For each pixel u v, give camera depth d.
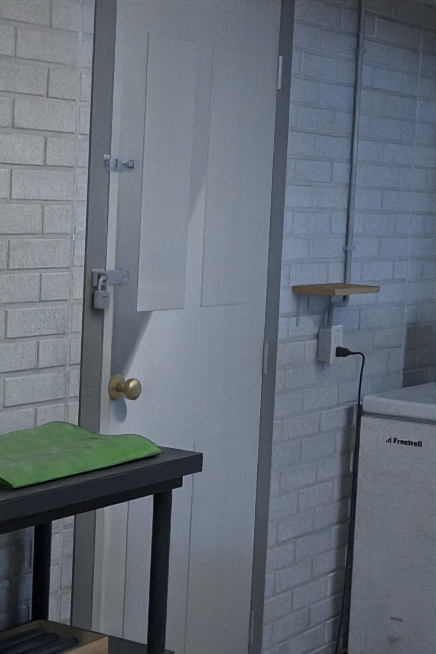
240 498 4.151
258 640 4.311
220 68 3.859
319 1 4.285
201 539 3.988
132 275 3.614
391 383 4.926
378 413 4.585
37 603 3.327
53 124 3.306
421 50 4.903
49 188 3.315
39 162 3.277
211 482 4.005
